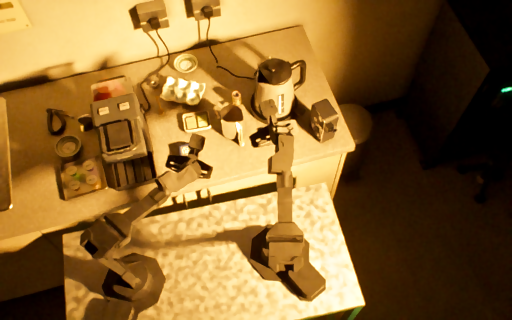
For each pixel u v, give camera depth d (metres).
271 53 2.138
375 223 2.740
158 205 1.490
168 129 1.972
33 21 1.831
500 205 2.775
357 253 2.664
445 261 2.635
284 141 1.469
